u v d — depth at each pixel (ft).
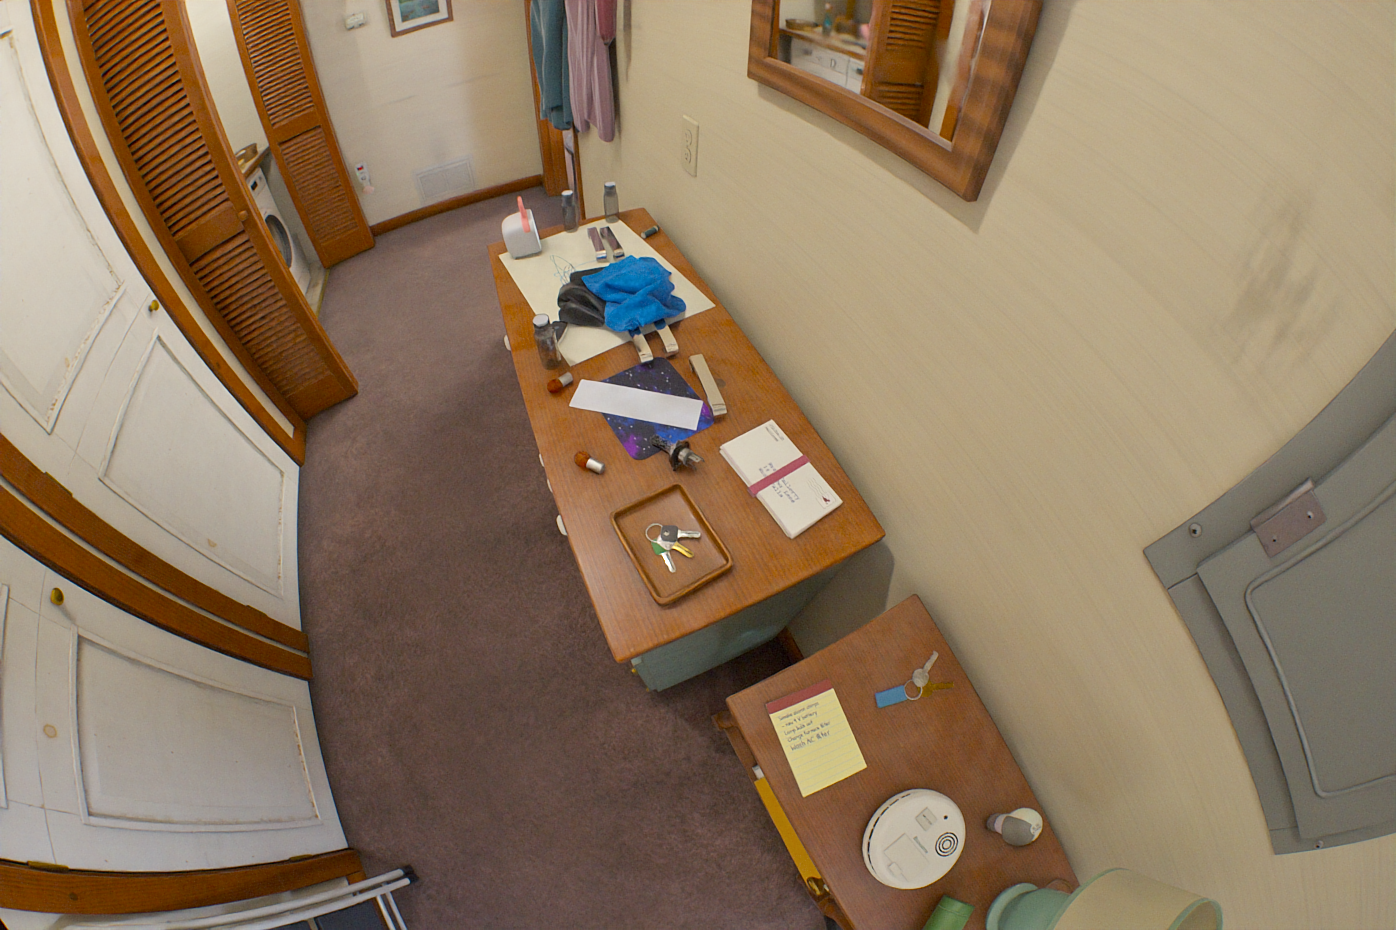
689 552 1.912
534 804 3.214
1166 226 0.661
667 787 3.428
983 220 1.154
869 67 1.202
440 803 3.068
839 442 2.354
